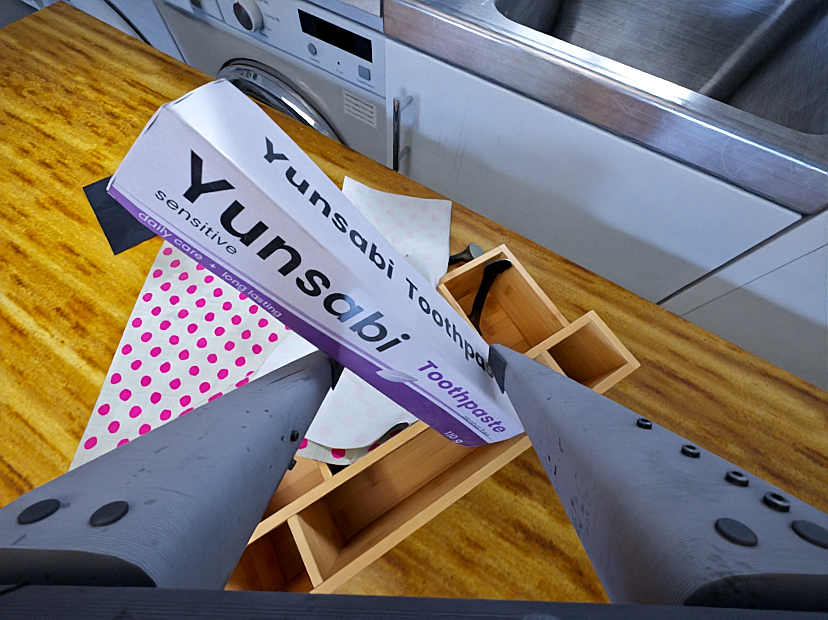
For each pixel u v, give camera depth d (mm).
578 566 314
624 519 58
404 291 129
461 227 465
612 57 793
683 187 425
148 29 828
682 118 369
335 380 141
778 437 370
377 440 285
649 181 441
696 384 390
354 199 444
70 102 528
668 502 56
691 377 394
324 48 589
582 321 283
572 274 443
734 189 397
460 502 331
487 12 422
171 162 87
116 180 92
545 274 441
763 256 435
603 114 407
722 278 489
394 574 305
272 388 103
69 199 454
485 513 328
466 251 437
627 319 420
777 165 357
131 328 385
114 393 356
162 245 430
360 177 493
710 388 389
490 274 357
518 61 412
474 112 498
